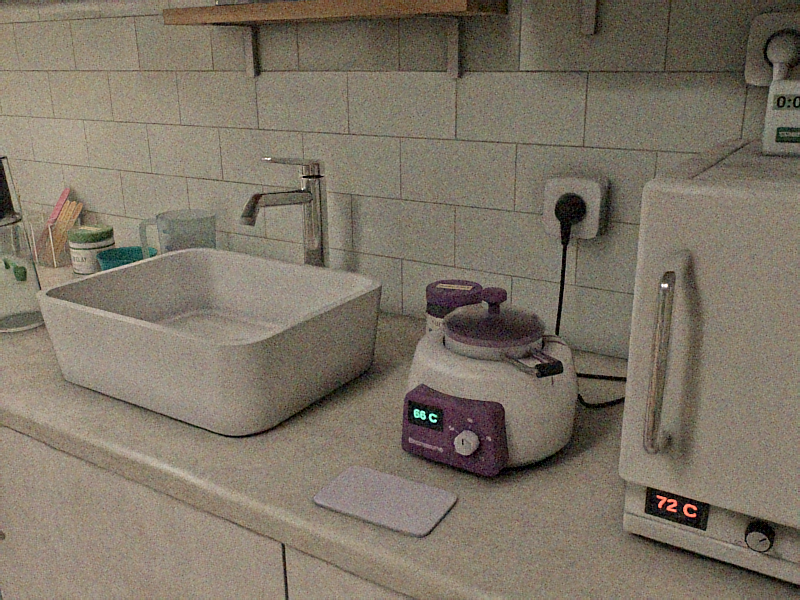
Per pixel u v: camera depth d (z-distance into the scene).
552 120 1.061
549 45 1.035
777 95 0.678
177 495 0.830
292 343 0.896
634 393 0.612
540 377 0.743
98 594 1.008
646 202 0.567
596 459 0.832
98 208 1.668
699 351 0.575
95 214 1.679
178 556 0.879
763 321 0.544
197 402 0.893
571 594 0.627
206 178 1.461
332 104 1.255
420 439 0.807
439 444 0.795
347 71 1.222
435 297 1.054
